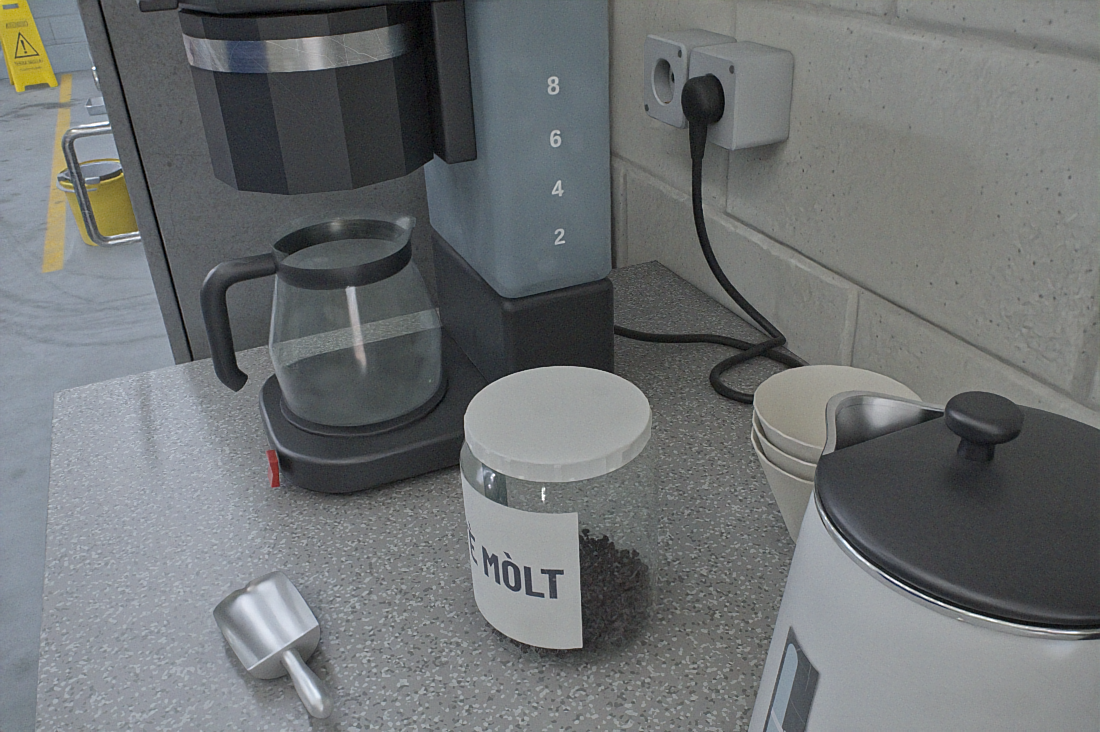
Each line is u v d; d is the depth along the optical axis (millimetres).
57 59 7041
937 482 302
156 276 925
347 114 571
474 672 532
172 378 855
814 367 620
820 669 315
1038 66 554
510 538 494
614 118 1069
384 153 597
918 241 676
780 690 343
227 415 793
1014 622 263
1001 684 271
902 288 702
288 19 539
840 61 707
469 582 598
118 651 558
